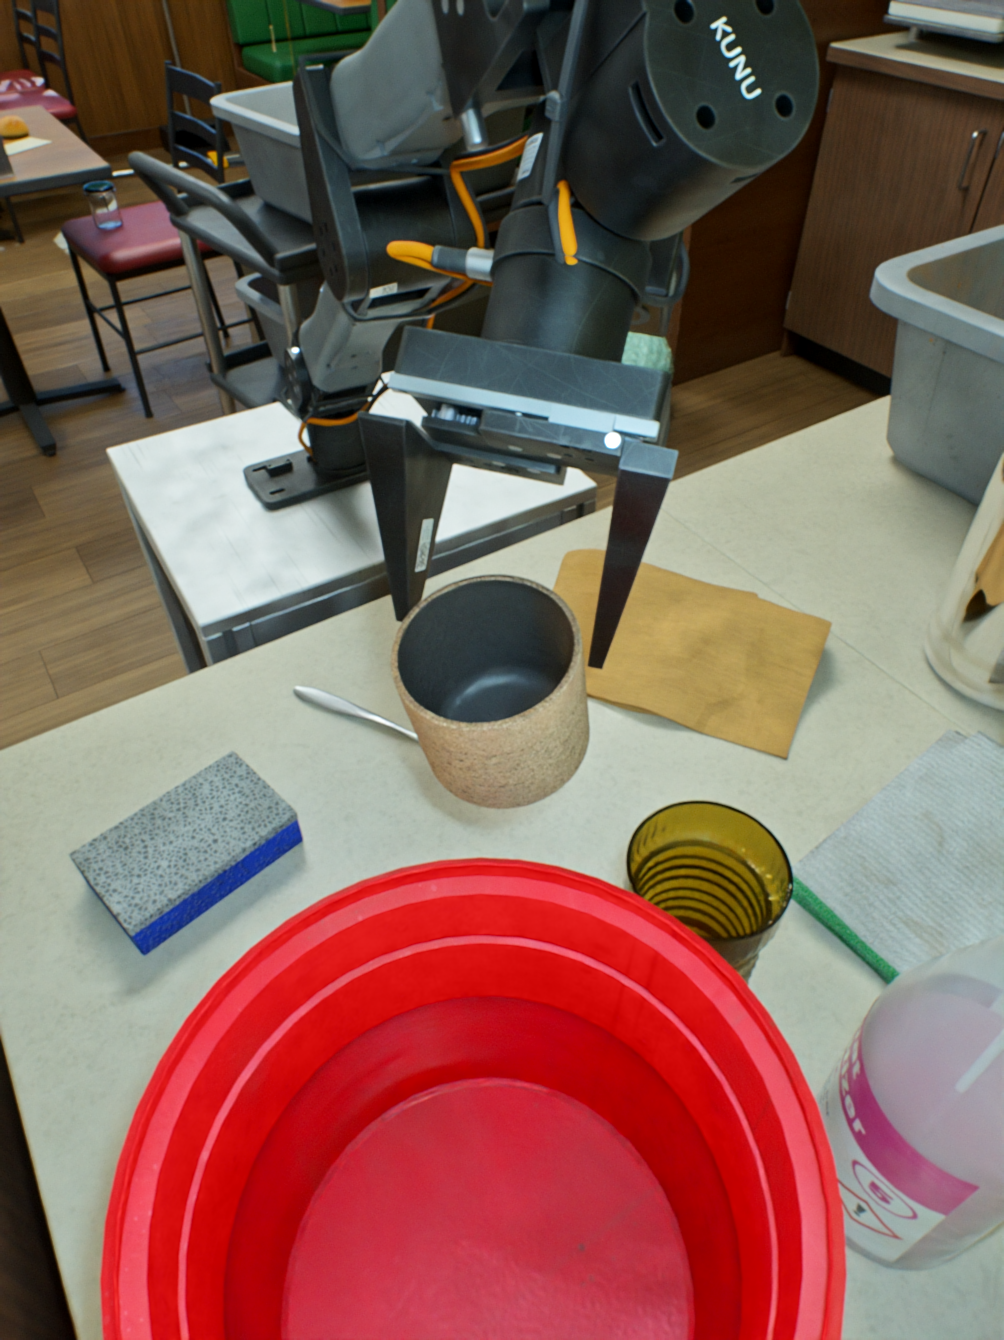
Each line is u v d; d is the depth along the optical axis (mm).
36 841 580
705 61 256
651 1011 343
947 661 659
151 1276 253
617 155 278
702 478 880
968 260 838
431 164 533
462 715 432
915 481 873
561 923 341
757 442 2661
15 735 1854
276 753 632
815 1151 269
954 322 728
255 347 2009
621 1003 355
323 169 510
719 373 2980
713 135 259
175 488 877
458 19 322
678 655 667
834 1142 386
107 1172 439
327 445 854
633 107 261
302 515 842
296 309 1580
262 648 710
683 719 643
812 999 499
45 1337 462
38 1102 463
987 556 599
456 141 484
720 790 605
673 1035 339
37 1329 457
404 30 392
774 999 500
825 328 2842
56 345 3188
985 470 798
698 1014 317
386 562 372
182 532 825
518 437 317
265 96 1712
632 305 341
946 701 662
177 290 3018
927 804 572
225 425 965
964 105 2227
